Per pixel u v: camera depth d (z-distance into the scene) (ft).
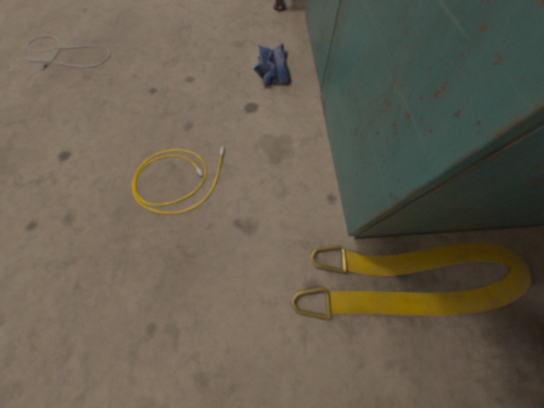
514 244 1.808
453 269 1.724
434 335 1.536
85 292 1.649
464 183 0.708
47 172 2.093
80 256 1.761
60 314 1.587
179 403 1.379
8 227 1.862
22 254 1.767
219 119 2.381
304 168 2.117
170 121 2.367
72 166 2.122
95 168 2.113
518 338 1.529
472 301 1.613
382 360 1.474
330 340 1.522
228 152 2.196
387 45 0.881
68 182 2.047
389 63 0.875
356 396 1.395
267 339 1.524
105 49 2.895
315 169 2.113
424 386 1.416
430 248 1.777
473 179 0.681
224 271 1.714
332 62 1.628
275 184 2.042
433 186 0.729
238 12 3.279
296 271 1.715
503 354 1.490
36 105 2.464
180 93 2.549
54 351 1.492
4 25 3.124
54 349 1.497
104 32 3.057
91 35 3.027
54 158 2.161
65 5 3.353
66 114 2.407
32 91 2.559
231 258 1.756
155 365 1.461
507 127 0.455
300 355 1.485
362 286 1.670
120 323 1.563
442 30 0.605
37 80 2.639
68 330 1.544
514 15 0.429
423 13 0.672
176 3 3.383
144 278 1.691
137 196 1.972
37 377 1.432
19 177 2.069
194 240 1.818
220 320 1.572
